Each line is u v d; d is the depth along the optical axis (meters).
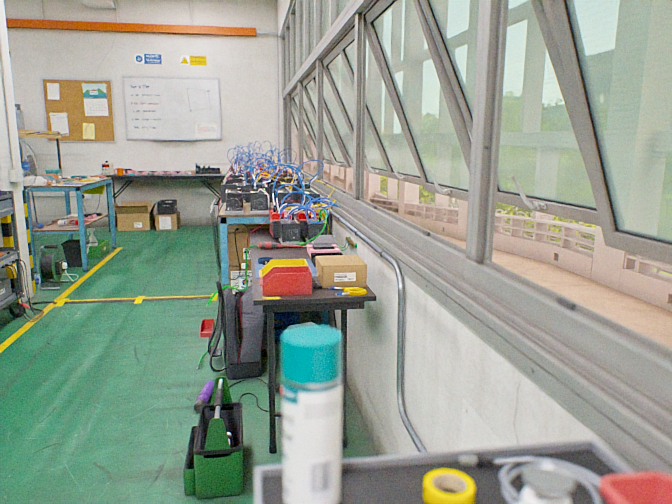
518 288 1.058
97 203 7.745
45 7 7.164
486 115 1.237
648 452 0.666
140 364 2.995
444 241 1.558
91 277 4.903
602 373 0.792
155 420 2.394
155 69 7.516
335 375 0.583
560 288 2.825
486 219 1.280
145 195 7.824
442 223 5.295
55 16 7.202
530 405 0.958
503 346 1.041
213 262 5.544
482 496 0.641
